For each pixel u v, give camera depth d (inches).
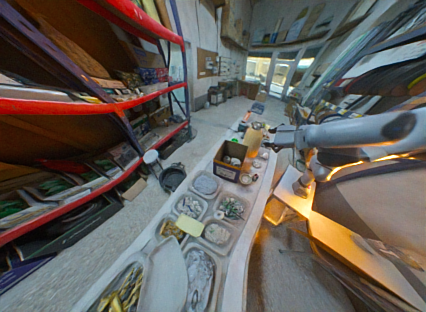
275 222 44.04
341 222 39.09
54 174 40.67
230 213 23.70
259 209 25.91
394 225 31.76
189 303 13.34
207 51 97.60
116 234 40.45
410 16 58.24
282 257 37.81
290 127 15.67
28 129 41.95
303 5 135.98
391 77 36.54
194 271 14.60
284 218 49.63
